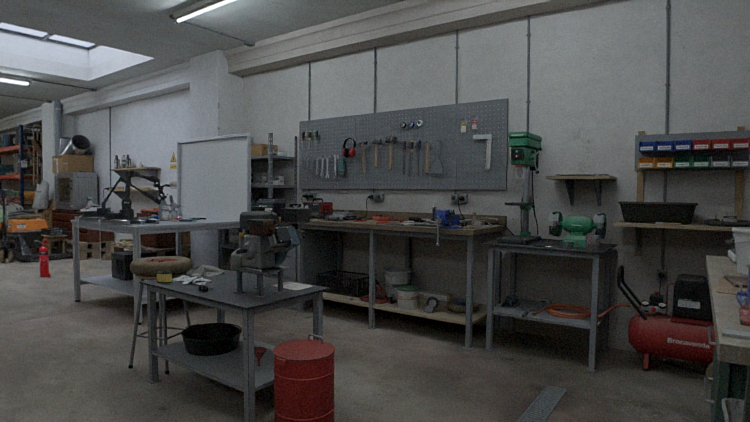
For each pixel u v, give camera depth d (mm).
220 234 5592
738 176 2964
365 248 4823
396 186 4521
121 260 4750
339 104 4965
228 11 4368
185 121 6650
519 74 3830
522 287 3875
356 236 4887
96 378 2807
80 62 6969
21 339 3491
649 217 3003
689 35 3116
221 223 4625
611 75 3422
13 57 6240
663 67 3219
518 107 3846
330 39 4710
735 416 1788
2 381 2701
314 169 5141
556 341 3644
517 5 3593
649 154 3264
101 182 8278
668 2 3162
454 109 4135
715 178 3062
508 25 3868
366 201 4626
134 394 2601
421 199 4417
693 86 3116
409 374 2973
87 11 4305
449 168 4184
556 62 3652
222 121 5665
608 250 3080
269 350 2814
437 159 4191
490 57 3971
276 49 5172
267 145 5280
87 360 3103
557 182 3683
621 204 3095
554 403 2540
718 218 3059
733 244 1805
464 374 2975
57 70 6711
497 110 3904
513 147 3455
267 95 5618
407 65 4458
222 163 5176
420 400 2595
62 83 7236
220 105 5632
